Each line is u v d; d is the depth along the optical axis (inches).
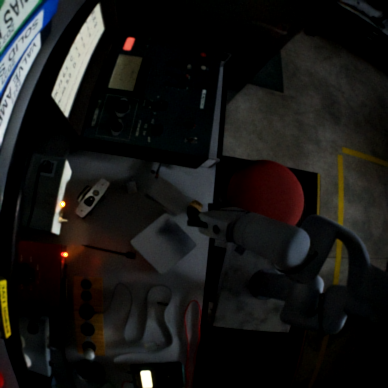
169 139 33.61
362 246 22.54
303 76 85.68
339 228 22.57
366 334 79.11
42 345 28.55
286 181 53.42
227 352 67.87
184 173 38.65
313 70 87.42
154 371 32.48
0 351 9.57
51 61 12.16
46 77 12.03
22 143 11.44
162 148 33.27
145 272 35.78
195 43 36.40
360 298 22.87
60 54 12.36
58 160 29.44
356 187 84.14
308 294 34.01
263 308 45.33
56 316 32.32
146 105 33.54
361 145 87.38
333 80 89.12
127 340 33.84
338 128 85.74
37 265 28.35
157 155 35.03
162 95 34.17
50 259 28.80
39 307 31.95
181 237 35.49
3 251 10.65
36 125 11.82
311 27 86.35
